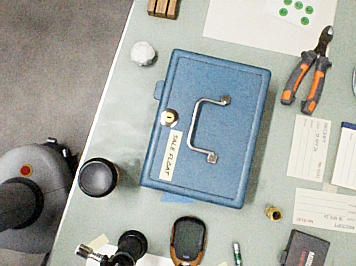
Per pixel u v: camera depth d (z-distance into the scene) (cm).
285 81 59.1
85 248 44.1
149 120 58.5
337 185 56.8
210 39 60.1
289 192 56.9
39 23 140.4
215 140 49.2
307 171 57.2
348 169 56.5
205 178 48.6
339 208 56.4
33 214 103.8
